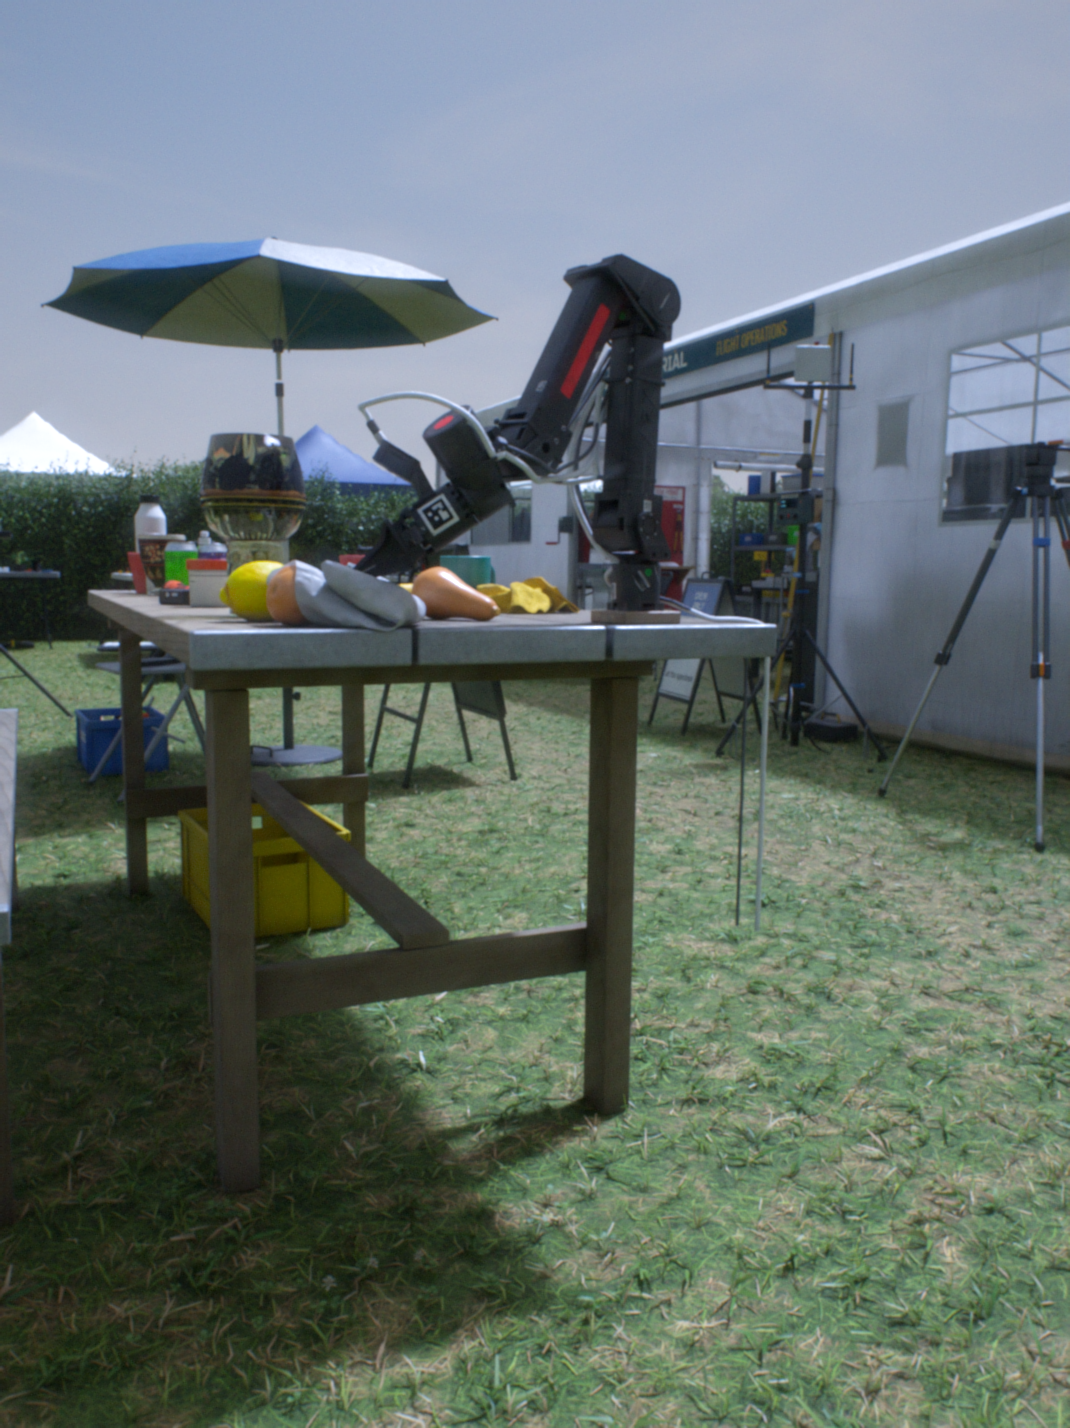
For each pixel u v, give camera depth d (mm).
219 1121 1468
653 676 8711
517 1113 1680
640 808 3857
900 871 3074
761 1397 1106
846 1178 1509
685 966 2289
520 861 3080
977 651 4905
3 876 1289
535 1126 1641
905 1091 1765
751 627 1379
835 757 4975
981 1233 1386
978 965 2305
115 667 3913
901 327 5238
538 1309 1234
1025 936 2531
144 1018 2018
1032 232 4502
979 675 4900
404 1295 1256
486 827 3450
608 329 1304
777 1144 1597
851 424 5588
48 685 7456
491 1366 1145
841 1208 1438
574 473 1320
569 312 1301
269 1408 1085
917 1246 1358
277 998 1519
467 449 1198
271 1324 1205
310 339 5312
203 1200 1440
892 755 5048
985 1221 1412
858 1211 1414
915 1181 1503
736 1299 1255
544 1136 1612
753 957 2373
